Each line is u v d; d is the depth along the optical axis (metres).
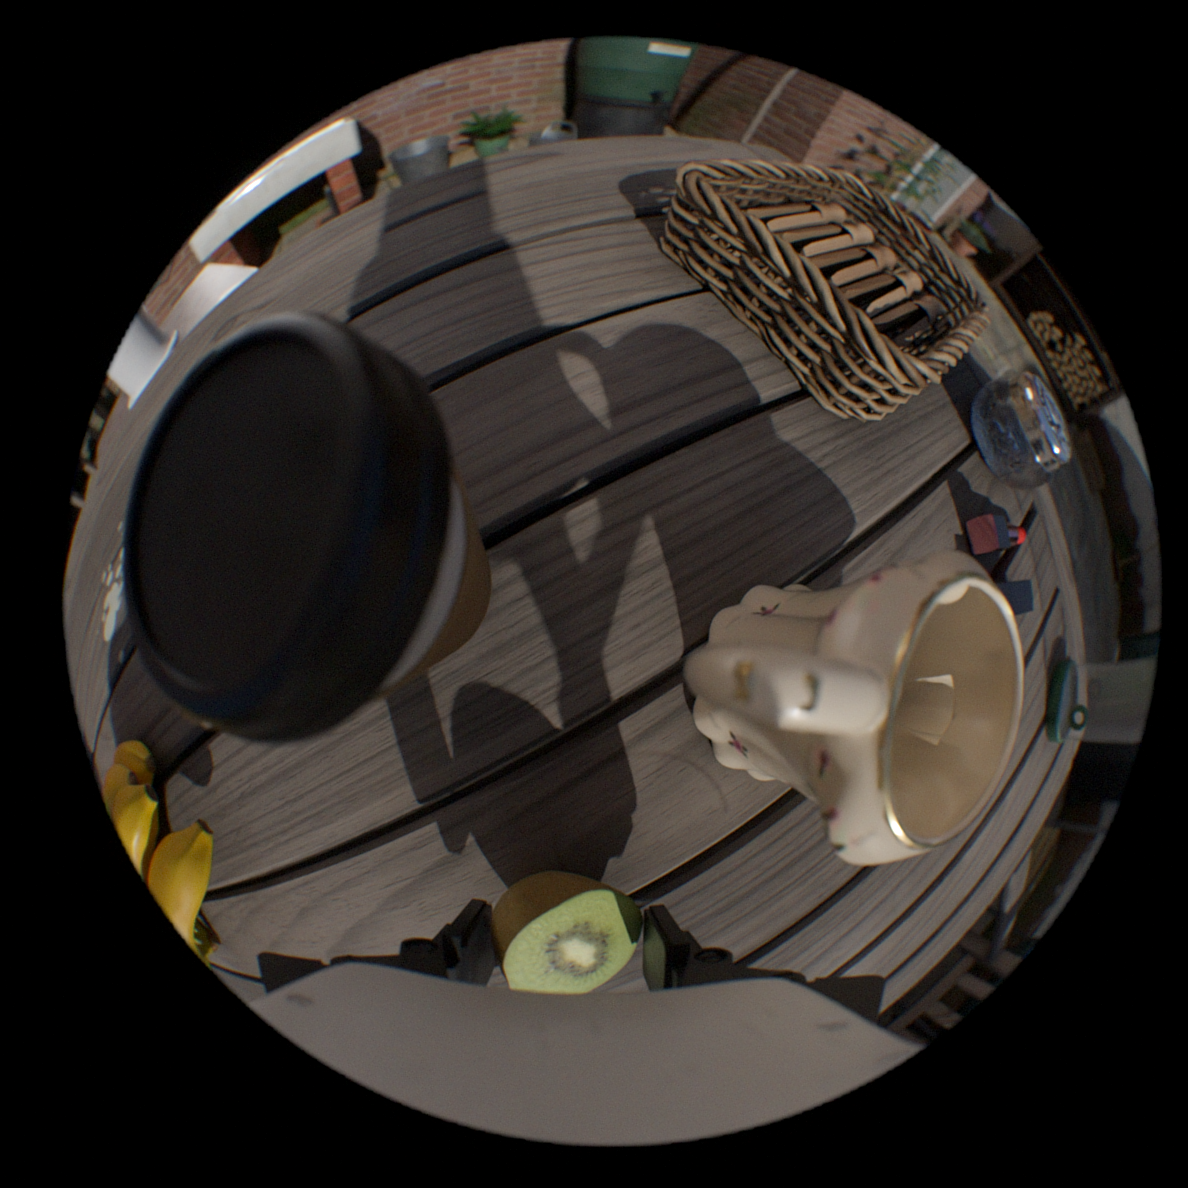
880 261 0.159
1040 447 0.133
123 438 0.110
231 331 0.135
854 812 0.059
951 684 0.105
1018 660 0.064
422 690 0.132
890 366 0.119
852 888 0.143
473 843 0.128
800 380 0.165
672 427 0.155
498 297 0.154
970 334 0.132
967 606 0.082
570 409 0.150
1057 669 0.177
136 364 0.133
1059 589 0.192
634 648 0.143
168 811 0.098
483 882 0.126
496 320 0.152
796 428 0.164
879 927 0.142
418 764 0.129
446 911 0.122
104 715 0.094
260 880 0.115
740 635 0.125
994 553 0.177
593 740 0.139
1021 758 0.173
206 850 0.081
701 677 0.057
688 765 0.141
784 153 0.956
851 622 0.066
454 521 0.057
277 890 0.109
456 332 0.149
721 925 0.134
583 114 0.886
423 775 0.128
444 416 0.144
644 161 0.184
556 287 0.158
